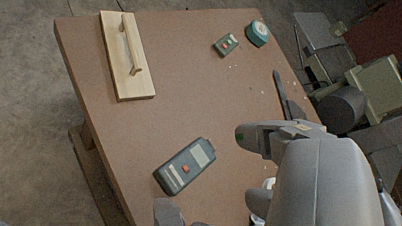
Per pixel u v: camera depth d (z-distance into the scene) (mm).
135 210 429
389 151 1231
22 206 975
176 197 478
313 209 69
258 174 609
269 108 727
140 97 503
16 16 1256
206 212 498
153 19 622
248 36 791
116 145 456
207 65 660
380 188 89
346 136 1241
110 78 500
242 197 558
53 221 1018
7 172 992
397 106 851
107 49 505
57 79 1262
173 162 470
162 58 590
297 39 1210
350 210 64
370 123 925
